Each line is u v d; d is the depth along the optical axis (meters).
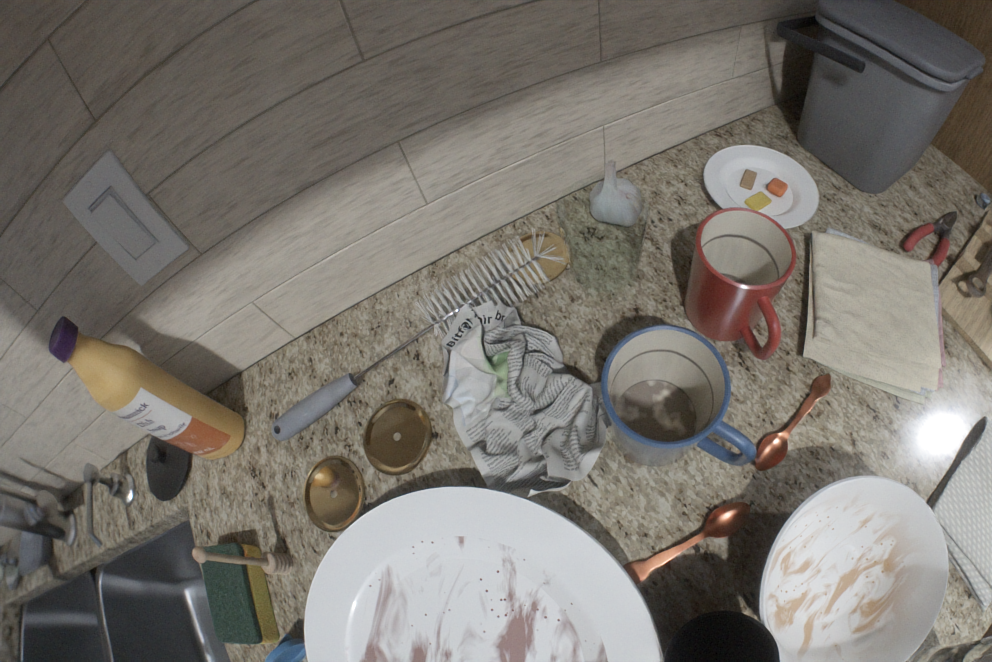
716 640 0.168
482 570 0.244
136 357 0.193
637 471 0.299
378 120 0.287
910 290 0.361
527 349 0.345
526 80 0.340
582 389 0.303
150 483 0.250
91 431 0.219
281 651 0.165
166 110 0.169
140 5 0.111
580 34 0.335
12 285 0.099
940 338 0.338
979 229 0.402
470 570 0.244
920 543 0.202
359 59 0.245
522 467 0.285
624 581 0.225
